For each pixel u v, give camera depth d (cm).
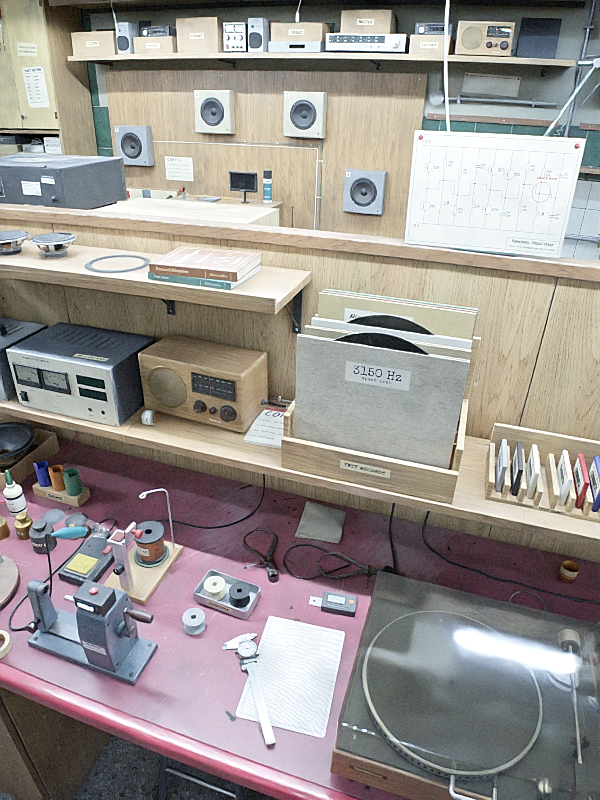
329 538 133.6
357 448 107.2
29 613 112.0
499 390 116.7
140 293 106.6
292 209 340.5
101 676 100.3
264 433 121.1
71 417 126.5
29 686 97.8
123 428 123.0
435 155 98.9
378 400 100.7
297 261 117.6
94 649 97.0
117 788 155.5
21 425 160.2
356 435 105.8
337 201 340.3
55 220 131.5
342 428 106.1
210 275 105.1
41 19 307.2
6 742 124.8
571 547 129.4
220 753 88.9
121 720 93.1
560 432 116.7
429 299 112.3
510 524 99.9
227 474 153.9
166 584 120.4
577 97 276.3
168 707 95.6
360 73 302.0
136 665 101.2
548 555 130.7
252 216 128.9
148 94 345.1
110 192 159.3
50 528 127.2
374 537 135.2
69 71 335.5
